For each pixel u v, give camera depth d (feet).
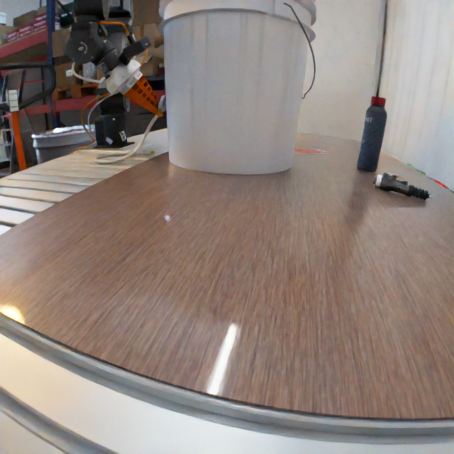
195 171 1.499
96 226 0.843
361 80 3.581
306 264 0.699
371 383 0.373
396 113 2.864
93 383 0.367
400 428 0.306
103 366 0.401
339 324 0.502
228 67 1.180
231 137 1.364
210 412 0.380
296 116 1.497
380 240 0.841
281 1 0.998
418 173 2.050
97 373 0.415
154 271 0.643
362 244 0.810
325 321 0.511
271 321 0.511
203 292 0.584
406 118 2.620
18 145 3.007
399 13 2.506
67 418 0.305
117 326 0.474
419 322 0.493
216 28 1.087
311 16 1.248
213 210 0.998
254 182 1.350
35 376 0.355
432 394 0.335
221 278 0.632
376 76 3.424
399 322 0.498
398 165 2.279
